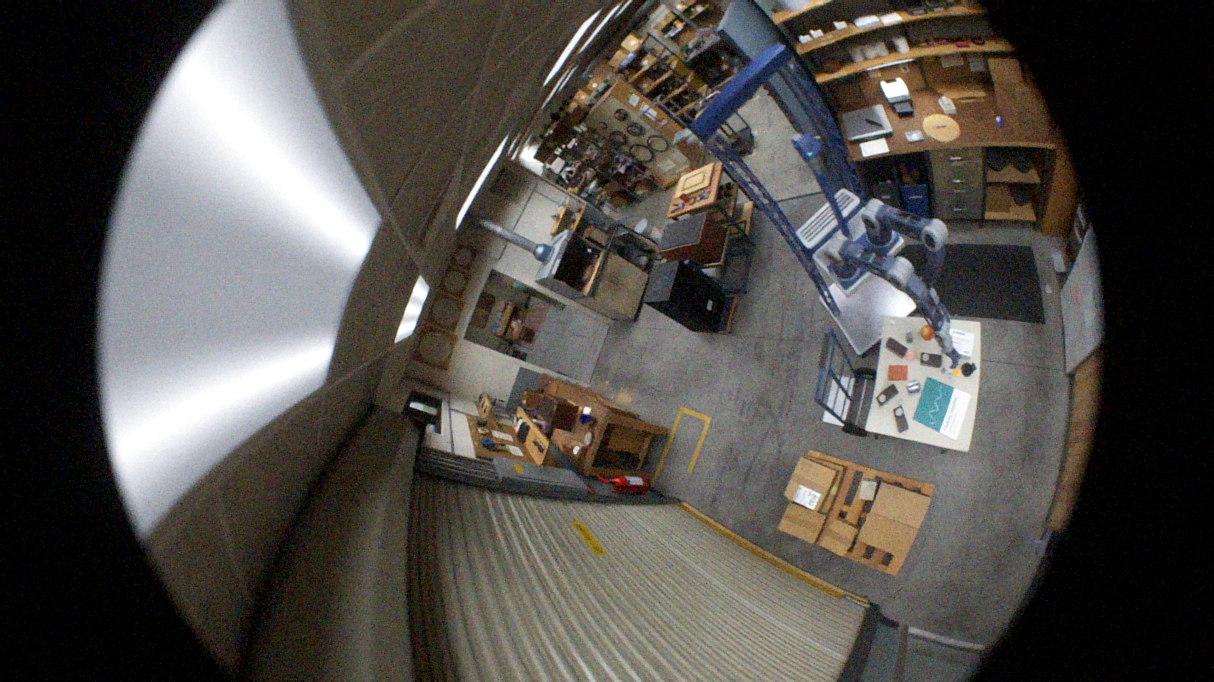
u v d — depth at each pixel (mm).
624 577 1151
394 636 283
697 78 4893
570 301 4410
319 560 316
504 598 775
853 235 1087
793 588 1119
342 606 251
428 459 1586
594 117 3827
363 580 358
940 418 639
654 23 4002
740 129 3637
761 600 1017
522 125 3488
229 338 169
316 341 502
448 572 777
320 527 408
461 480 1511
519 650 543
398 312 1586
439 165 991
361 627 235
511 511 1467
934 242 524
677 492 2592
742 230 2734
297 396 437
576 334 5842
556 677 465
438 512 1140
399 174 651
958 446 512
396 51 253
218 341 144
